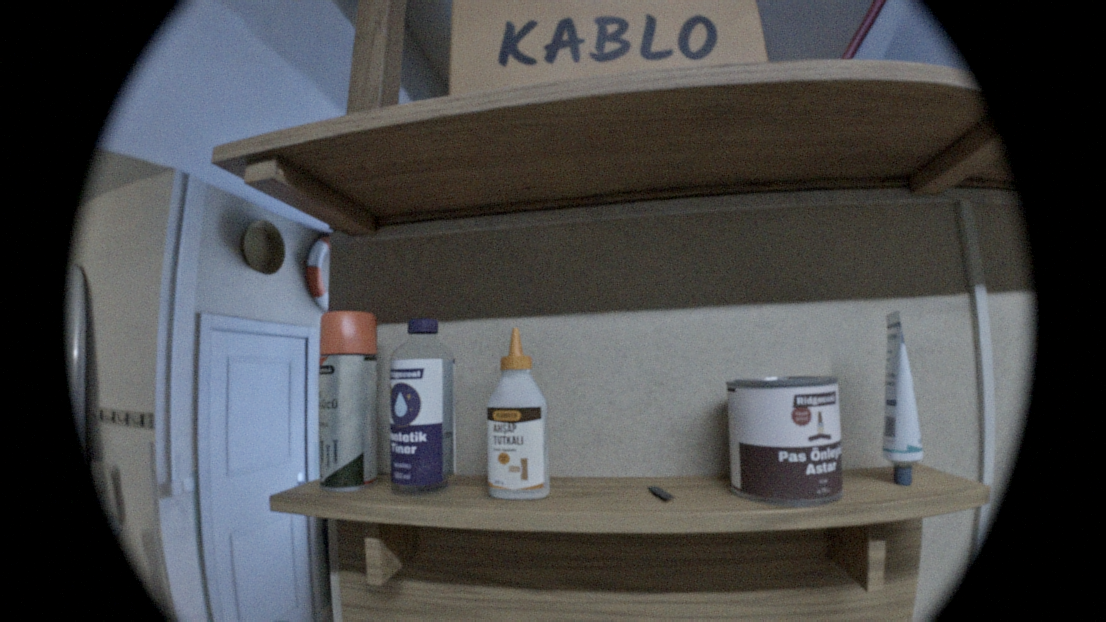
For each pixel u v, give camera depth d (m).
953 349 0.448
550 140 0.397
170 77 1.251
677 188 0.513
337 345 0.465
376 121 0.361
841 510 0.338
